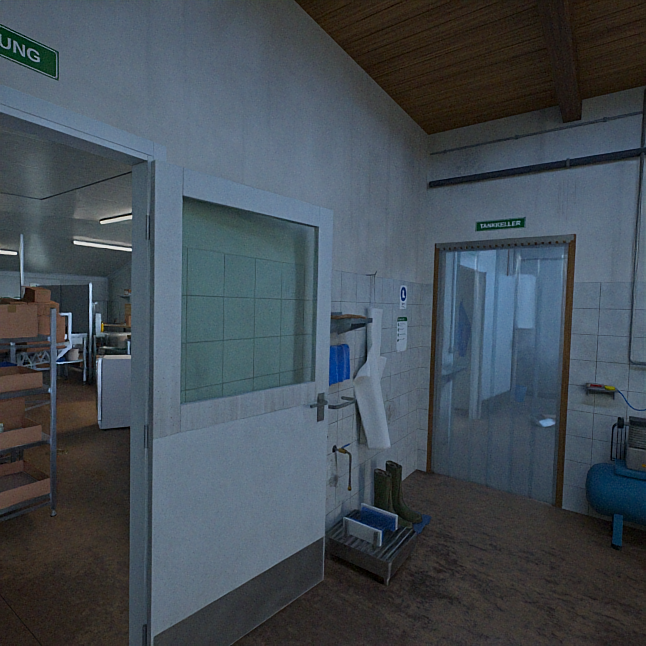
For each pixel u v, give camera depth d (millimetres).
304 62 2247
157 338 1517
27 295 5292
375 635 1926
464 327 6033
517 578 2361
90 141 1345
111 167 4886
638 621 2056
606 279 3022
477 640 1912
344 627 1969
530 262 7333
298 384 2082
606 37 2380
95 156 4472
